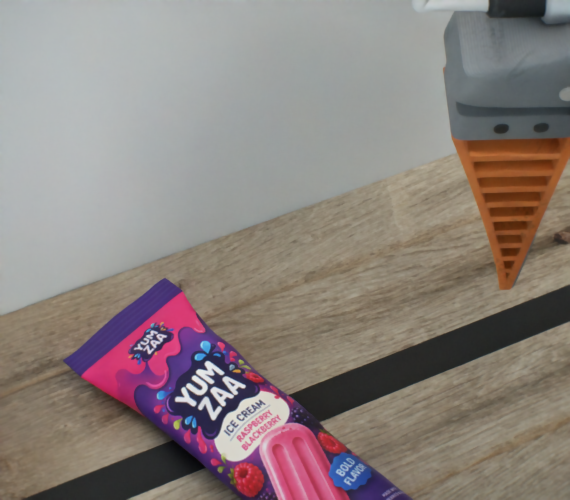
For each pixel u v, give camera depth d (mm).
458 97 390
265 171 669
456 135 408
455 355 634
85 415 608
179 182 646
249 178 667
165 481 584
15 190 601
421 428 605
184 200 655
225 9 592
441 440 601
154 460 591
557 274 670
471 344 638
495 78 380
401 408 613
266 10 603
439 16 657
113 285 661
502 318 650
